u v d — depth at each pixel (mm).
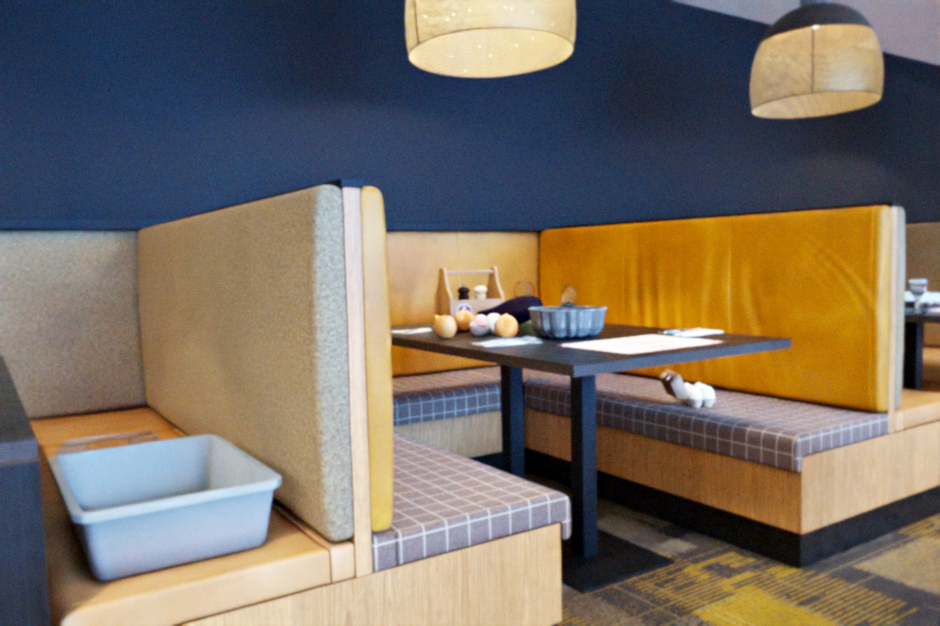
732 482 2615
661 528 2822
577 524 2553
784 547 2473
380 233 1547
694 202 4968
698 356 2141
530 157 4217
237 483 1725
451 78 3915
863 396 2671
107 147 3052
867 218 2621
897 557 2508
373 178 3700
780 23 3795
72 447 2216
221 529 1478
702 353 2150
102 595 1327
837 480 2501
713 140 5041
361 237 1527
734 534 2635
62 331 2896
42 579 1196
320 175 3551
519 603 1791
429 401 3257
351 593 1550
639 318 3532
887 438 2660
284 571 1465
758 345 2287
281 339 1649
